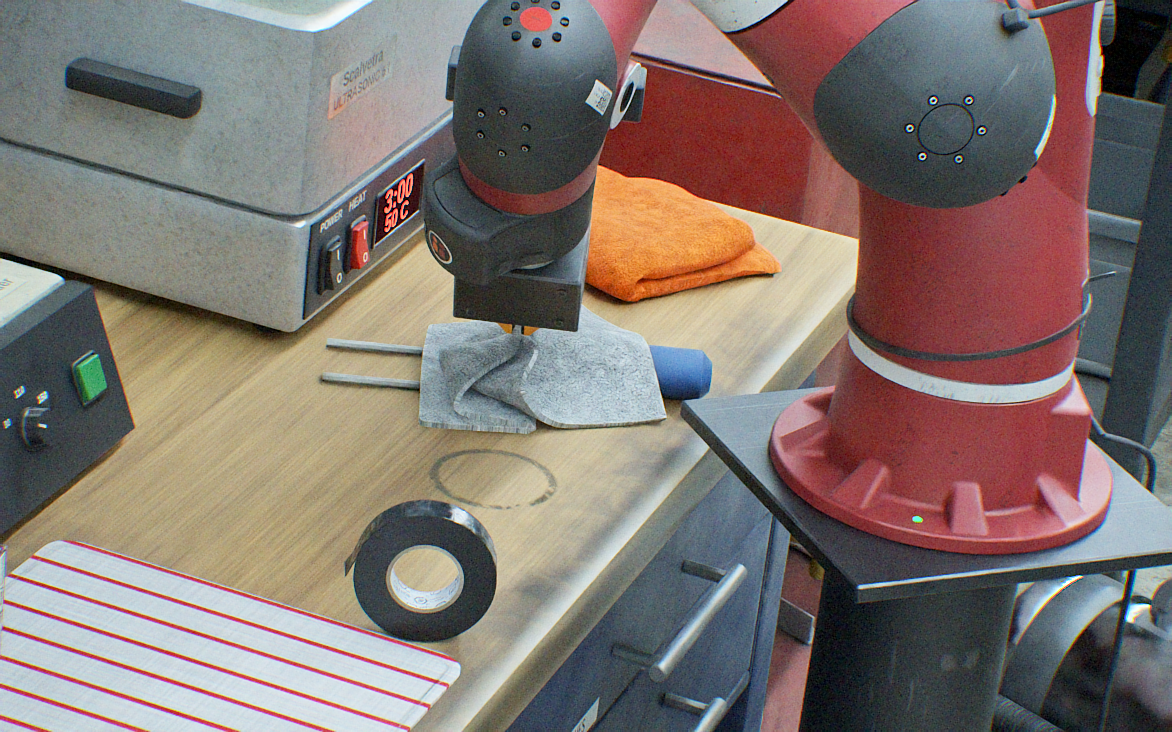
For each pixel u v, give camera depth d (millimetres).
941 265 2019
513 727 2067
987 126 1784
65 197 2280
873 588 1998
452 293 2369
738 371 2307
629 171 2801
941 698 2142
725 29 1775
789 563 3618
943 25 1763
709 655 2476
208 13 2187
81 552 1990
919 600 2110
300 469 2115
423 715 1875
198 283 2265
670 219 2436
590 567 2044
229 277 2254
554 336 2235
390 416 2192
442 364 2220
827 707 2173
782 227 2534
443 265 2085
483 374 2198
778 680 3401
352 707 1870
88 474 2080
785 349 2346
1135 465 3888
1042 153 2005
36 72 2253
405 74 2318
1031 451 2069
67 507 2041
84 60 2224
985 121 1782
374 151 2301
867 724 2155
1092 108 2018
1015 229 2009
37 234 2299
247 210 2234
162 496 2066
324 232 2250
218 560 2004
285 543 2030
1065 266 2034
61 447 2046
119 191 2262
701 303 2398
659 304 2389
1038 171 2009
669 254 2384
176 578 1974
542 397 2211
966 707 2154
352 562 1928
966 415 2045
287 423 2168
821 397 2173
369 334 2297
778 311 2400
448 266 2081
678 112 2765
